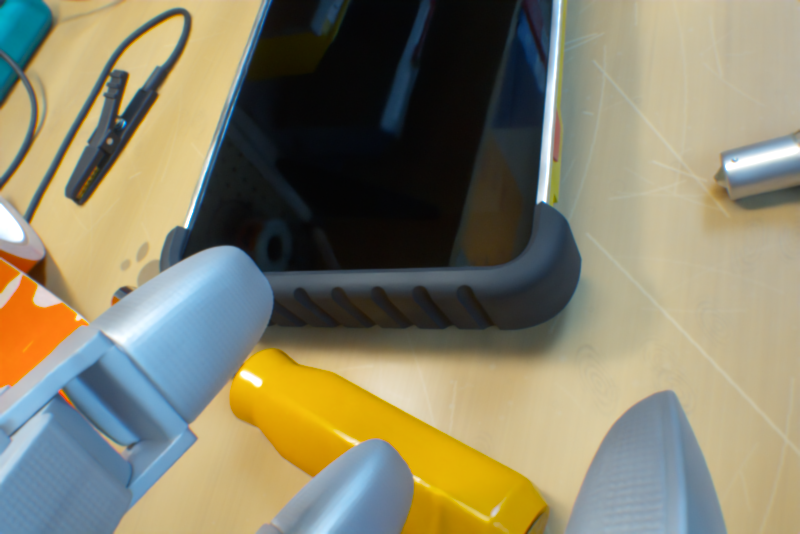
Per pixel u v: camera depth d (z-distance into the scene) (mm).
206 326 116
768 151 187
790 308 182
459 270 182
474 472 170
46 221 332
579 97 241
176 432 113
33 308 267
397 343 225
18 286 262
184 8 366
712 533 64
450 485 167
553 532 180
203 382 115
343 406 190
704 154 213
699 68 227
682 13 240
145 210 305
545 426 194
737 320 186
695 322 191
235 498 222
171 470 237
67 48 406
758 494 165
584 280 210
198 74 336
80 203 323
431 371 216
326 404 191
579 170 228
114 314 114
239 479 225
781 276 187
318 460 187
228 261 123
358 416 187
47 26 421
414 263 194
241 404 207
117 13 400
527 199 188
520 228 185
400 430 182
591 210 219
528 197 188
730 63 223
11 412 97
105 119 324
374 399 192
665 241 205
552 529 181
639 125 226
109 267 297
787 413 171
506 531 159
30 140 368
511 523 160
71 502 91
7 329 265
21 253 283
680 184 211
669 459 67
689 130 218
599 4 257
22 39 406
